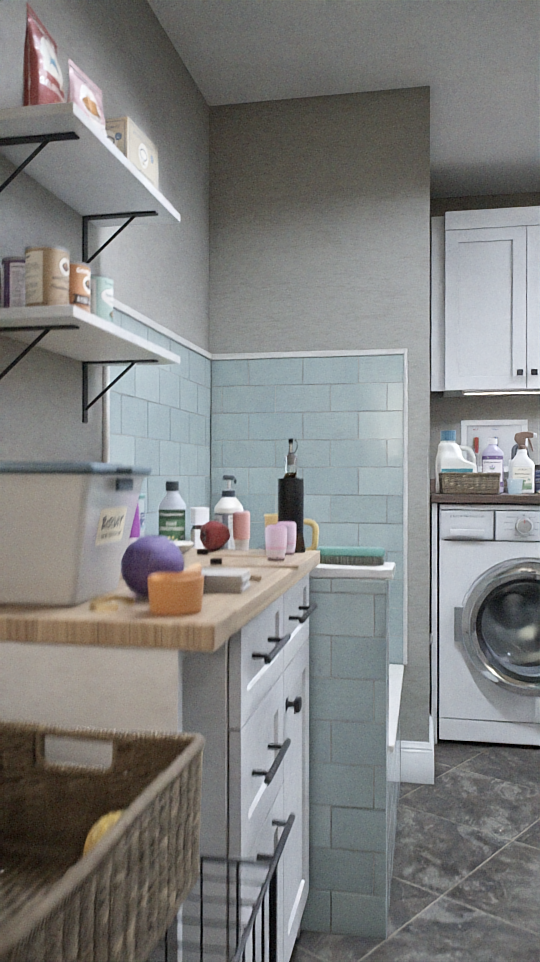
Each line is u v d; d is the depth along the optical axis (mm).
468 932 1860
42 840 880
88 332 1474
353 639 1843
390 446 2786
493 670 3041
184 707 1175
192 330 2717
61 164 1542
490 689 3123
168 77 2462
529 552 3093
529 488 3374
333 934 1852
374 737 1834
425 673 2774
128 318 2107
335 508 2824
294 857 1692
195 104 2749
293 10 2321
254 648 1296
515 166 3489
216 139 2915
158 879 717
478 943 1817
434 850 2268
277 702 1454
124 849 633
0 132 1398
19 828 884
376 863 1834
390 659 2787
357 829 1842
